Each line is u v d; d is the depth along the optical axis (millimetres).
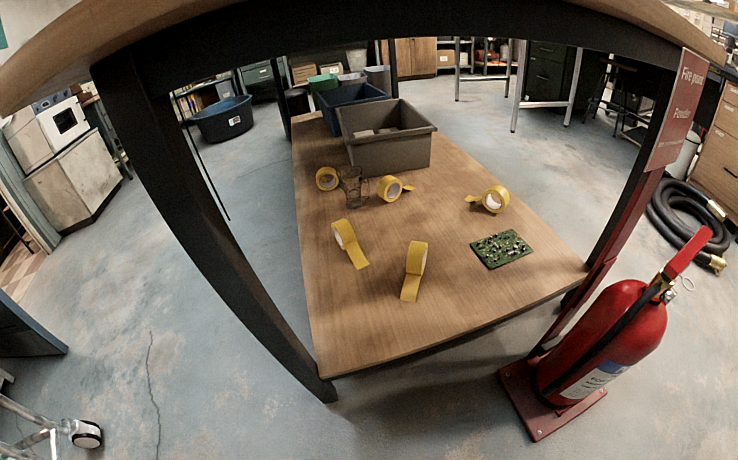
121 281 1006
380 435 561
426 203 869
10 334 513
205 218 220
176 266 1054
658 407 442
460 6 165
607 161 1406
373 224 816
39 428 414
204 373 693
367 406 620
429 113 2098
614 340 319
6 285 1036
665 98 301
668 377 489
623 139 1669
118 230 1346
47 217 1253
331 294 643
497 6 168
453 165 1034
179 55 136
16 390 488
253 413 609
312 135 1405
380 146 933
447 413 585
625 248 884
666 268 259
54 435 267
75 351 706
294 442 553
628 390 511
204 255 242
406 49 2792
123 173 2150
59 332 768
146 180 178
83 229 1443
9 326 502
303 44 161
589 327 380
